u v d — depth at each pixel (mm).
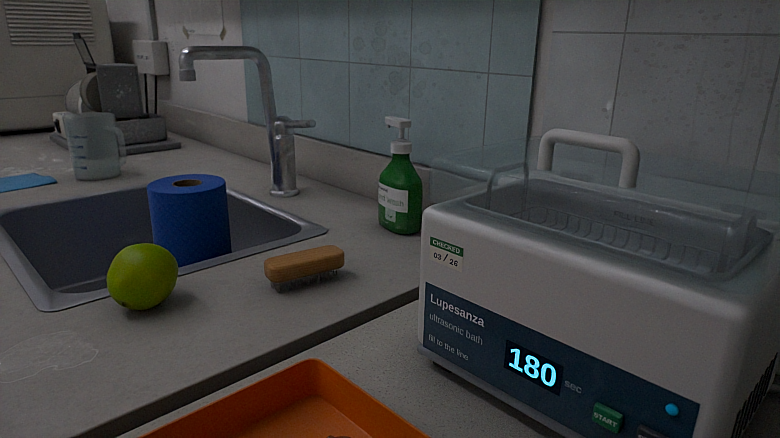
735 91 529
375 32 874
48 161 1181
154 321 542
